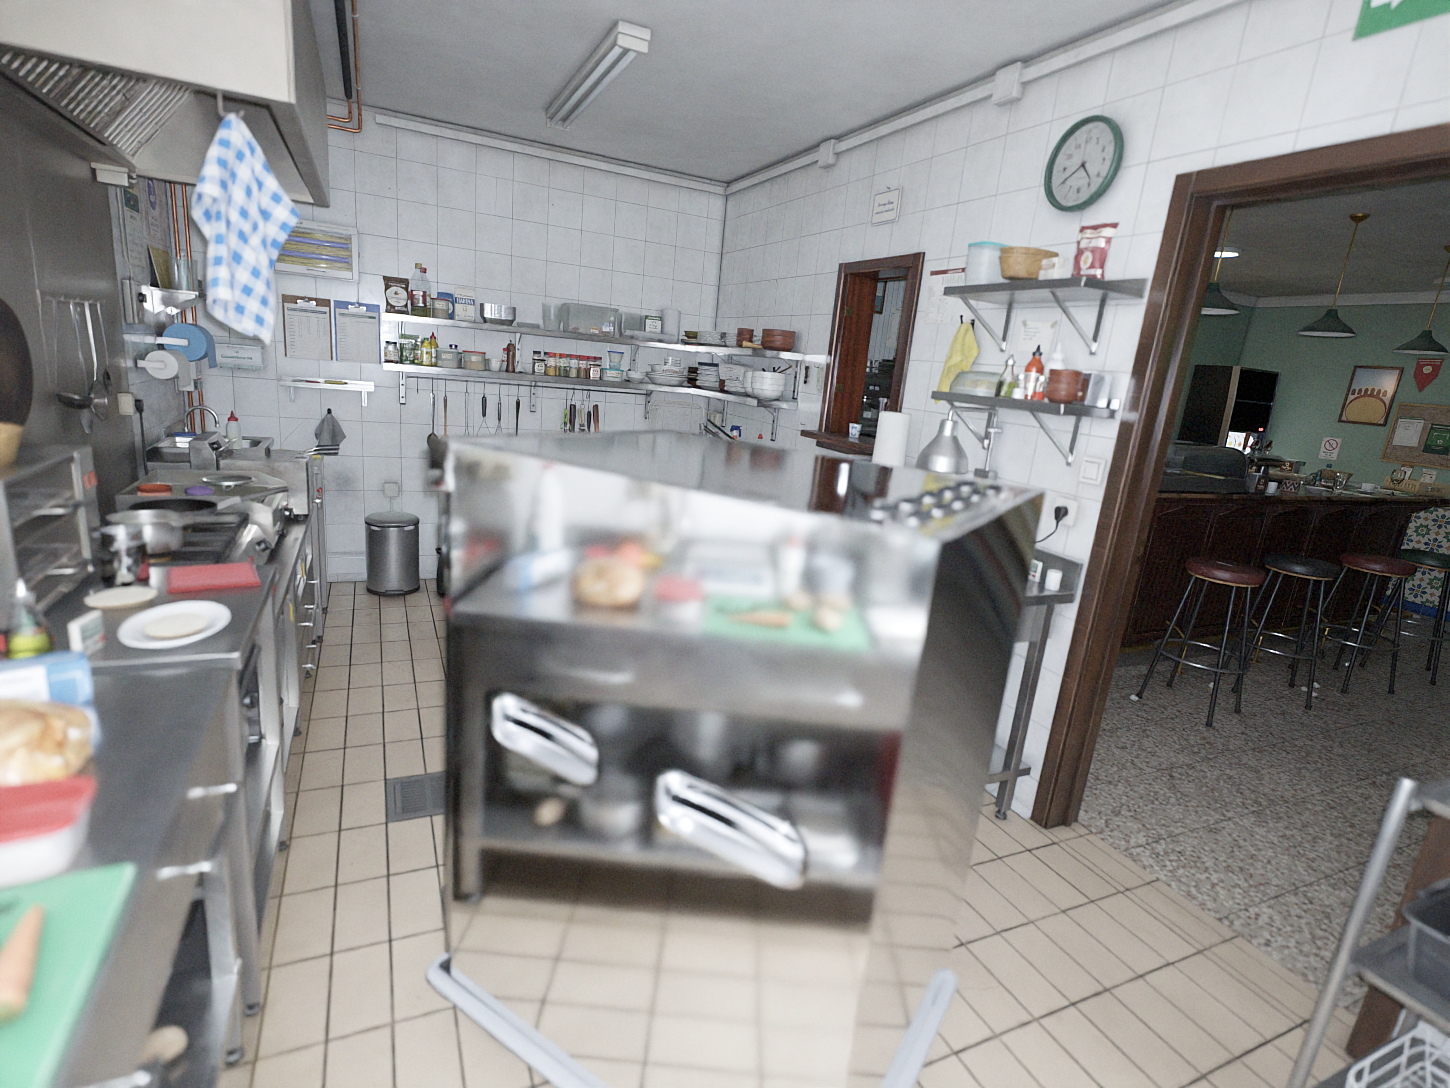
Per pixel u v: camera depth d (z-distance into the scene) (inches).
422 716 115.11
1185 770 121.80
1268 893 92.41
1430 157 63.23
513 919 55.13
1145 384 86.49
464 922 58.82
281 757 80.11
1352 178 70.29
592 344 183.33
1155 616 167.09
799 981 41.24
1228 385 268.25
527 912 54.04
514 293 172.62
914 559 33.68
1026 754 104.35
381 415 167.62
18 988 24.93
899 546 33.97
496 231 167.56
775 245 165.66
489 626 51.15
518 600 49.05
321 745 104.46
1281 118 73.52
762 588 38.41
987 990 73.23
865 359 148.31
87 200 101.36
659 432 70.06
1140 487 90.47
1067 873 92.45
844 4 90.95
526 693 50.13
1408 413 243.69
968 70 106.36
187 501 91.30
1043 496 54.92
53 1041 24.36
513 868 54.12
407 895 78.17
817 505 39.60
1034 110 100.66
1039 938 80.93
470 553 51.00
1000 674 55.82
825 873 39.12
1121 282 89.20
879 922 39.42
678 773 43.69
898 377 126.69
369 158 153.86
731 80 118.82
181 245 144.75
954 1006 70.96
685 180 181.31
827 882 39.14
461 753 55.36
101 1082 27.95
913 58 104.20
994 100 104.75
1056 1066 65.67
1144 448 88.87
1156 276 84.95
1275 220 170.83
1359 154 67.33
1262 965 80.18
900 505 40.77
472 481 49.67
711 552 39.82
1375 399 251.79
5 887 30.48
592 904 49.90
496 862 55.15
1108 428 91.59
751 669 39.62
